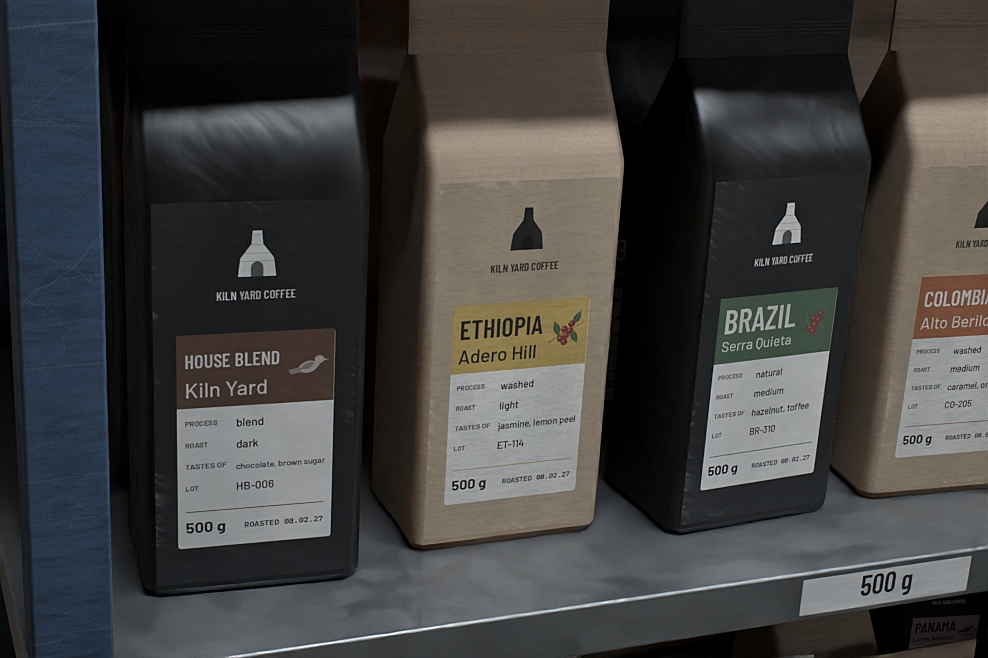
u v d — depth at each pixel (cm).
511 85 83.0
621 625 84.3
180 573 81.0
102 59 86.4
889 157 92.6
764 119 85.8
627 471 94.4
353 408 80.8
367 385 109.9
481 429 86.1
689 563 88.0
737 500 91.8
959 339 94.8
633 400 93.1
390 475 90.2
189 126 75.3
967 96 91.6
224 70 76.8
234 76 76.9
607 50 96.9
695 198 84.9
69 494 71.0
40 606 72.3
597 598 83.8
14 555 84.7
